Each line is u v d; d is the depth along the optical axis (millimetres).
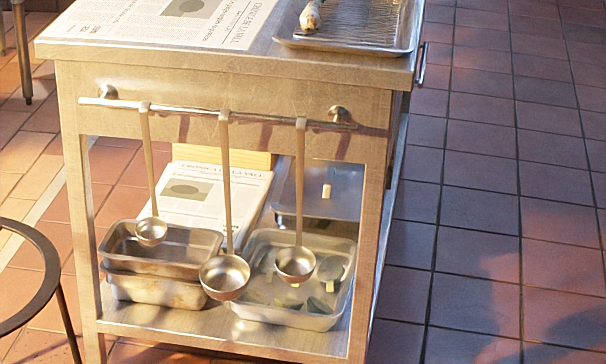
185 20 1829
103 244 2212
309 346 2130
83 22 1844
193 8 1880
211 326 2197
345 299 2147
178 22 1822
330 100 1730
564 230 2818
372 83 1654
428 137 3288
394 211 2919
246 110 1792
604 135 3297
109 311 2255
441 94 3558
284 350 2129
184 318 2224
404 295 2592
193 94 1802
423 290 2607
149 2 1918
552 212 2897
